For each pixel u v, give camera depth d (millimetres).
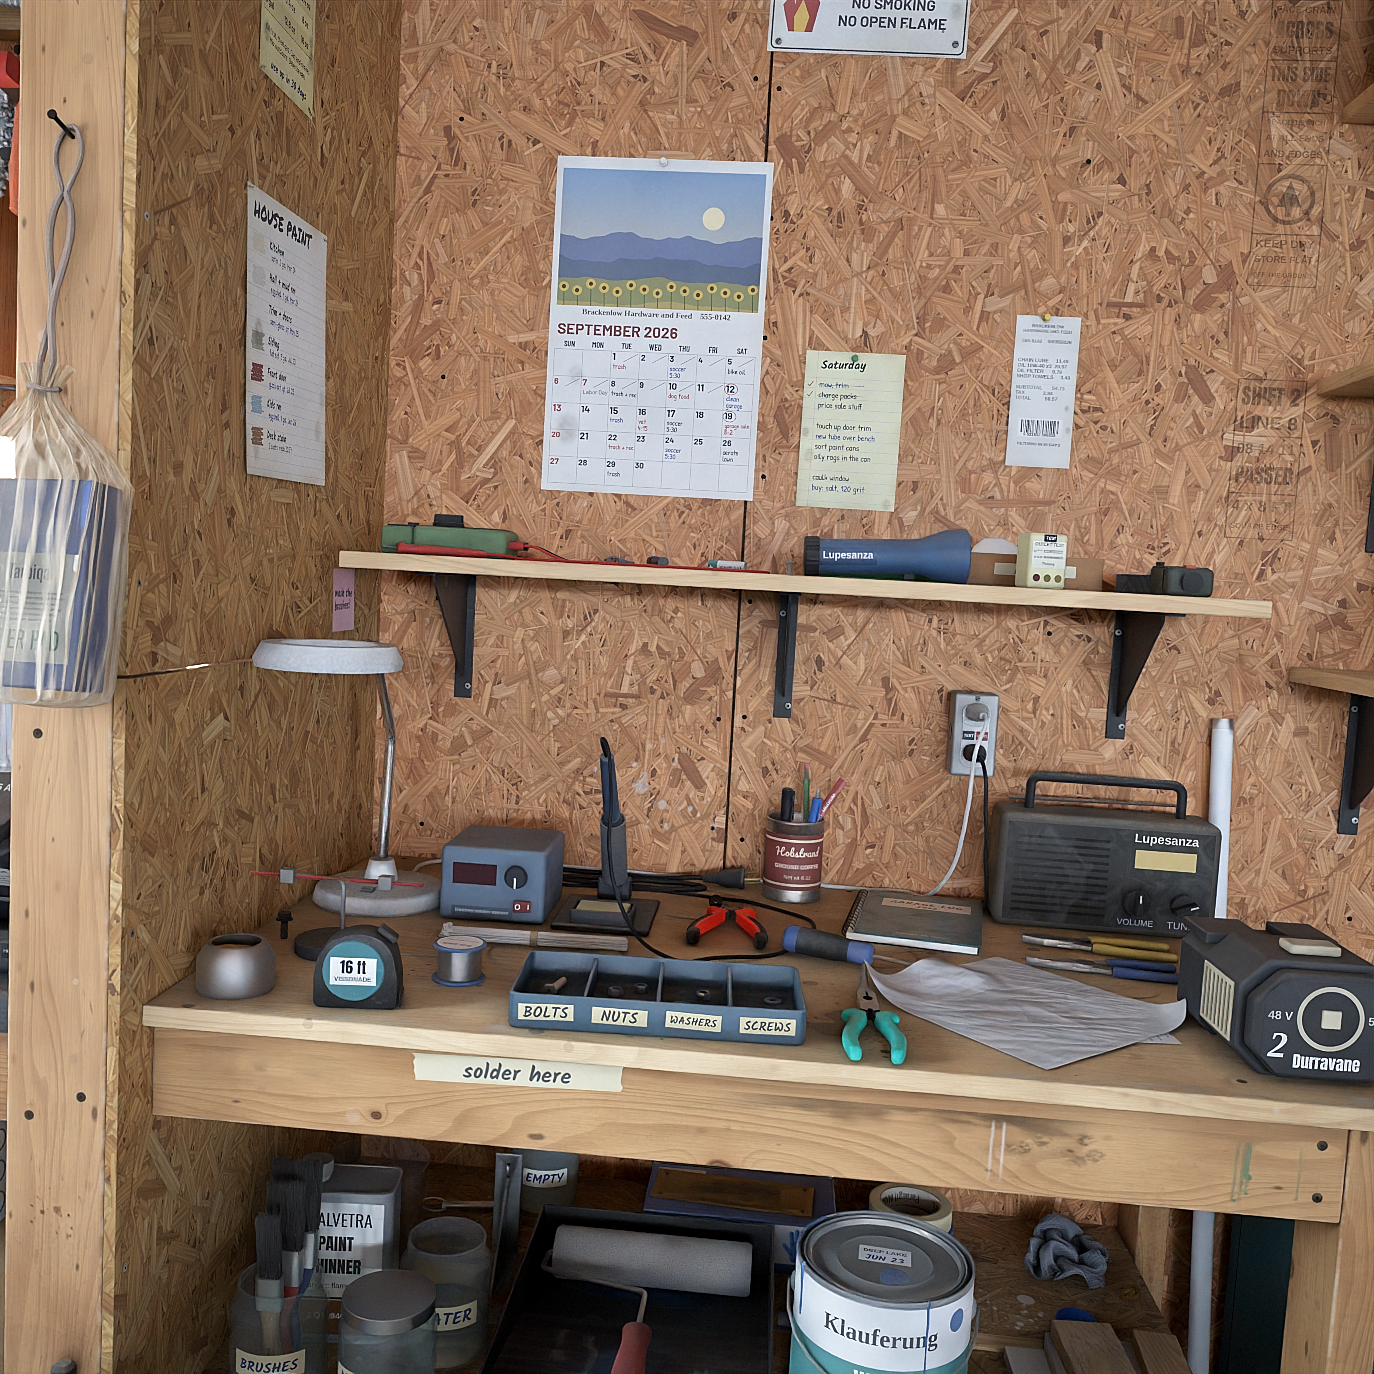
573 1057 1089
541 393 1681
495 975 1254
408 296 1686
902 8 1604
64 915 1078
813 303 1643
